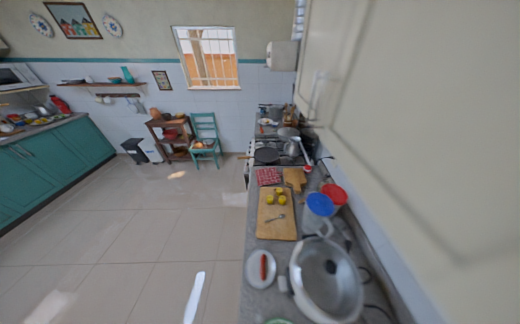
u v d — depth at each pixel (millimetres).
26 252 1431
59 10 1541
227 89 2059
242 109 2280
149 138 2465
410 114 187
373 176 241
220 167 2522
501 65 116
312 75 542
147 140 2406
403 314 478
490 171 122
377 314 511
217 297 1175
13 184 1592
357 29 276
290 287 487
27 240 1522
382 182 229
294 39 876
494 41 119
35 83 1870
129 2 1522
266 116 2134
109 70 1901
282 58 727
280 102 2224
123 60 1836
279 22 1650
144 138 2571
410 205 188
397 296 500
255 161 1300
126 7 1545
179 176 2330
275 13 1602
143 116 2312
